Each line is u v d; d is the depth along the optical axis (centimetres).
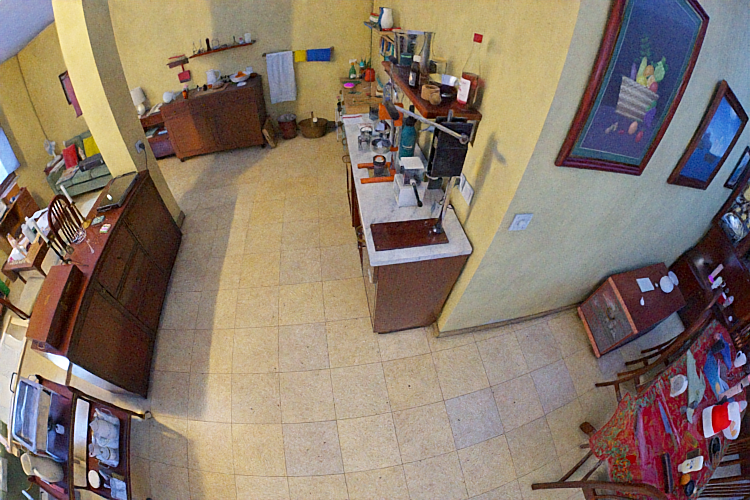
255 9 228.6
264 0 223.3
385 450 127.6
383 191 141.5
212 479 101.6
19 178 165.3
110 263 116.6
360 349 170.2
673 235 137.9
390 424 138.4
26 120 159.5
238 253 215.8
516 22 63.9
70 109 213.3
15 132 140.7
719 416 41.4
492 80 85.8
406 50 127.3
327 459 122.0
